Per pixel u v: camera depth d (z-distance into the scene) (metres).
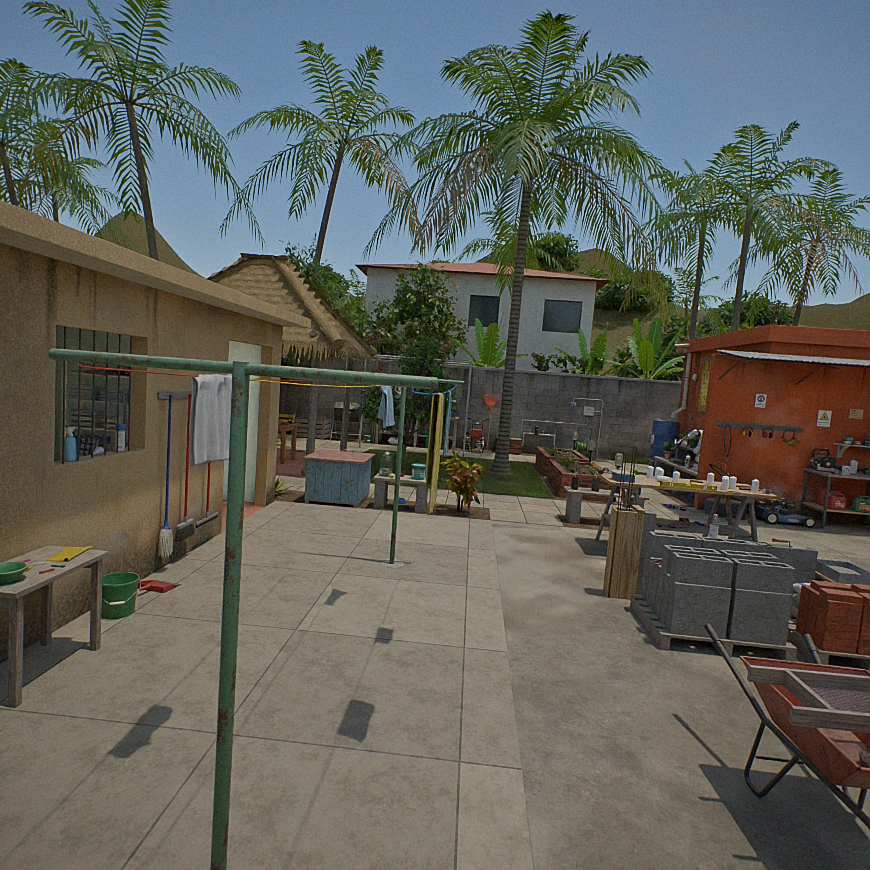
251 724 2.957
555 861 2.250
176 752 2.708
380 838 2.295
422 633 4.151
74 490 3.859
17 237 2.941
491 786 2.636
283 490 8.635
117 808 2.352
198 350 5.400
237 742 2.809
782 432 9.402
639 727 3.192
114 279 4.096
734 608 4.141
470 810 2.480
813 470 9.143
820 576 4.993
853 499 8.933
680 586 4.154
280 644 3.829
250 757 2.709
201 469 5.657
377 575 5.279
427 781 2.636
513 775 2.721
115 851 2.151
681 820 2.520
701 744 3.082
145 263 3.858
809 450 9.397
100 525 4.164
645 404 15.404
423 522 7.348
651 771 2.829
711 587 4.138
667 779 2.780
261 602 4.485
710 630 3.221
